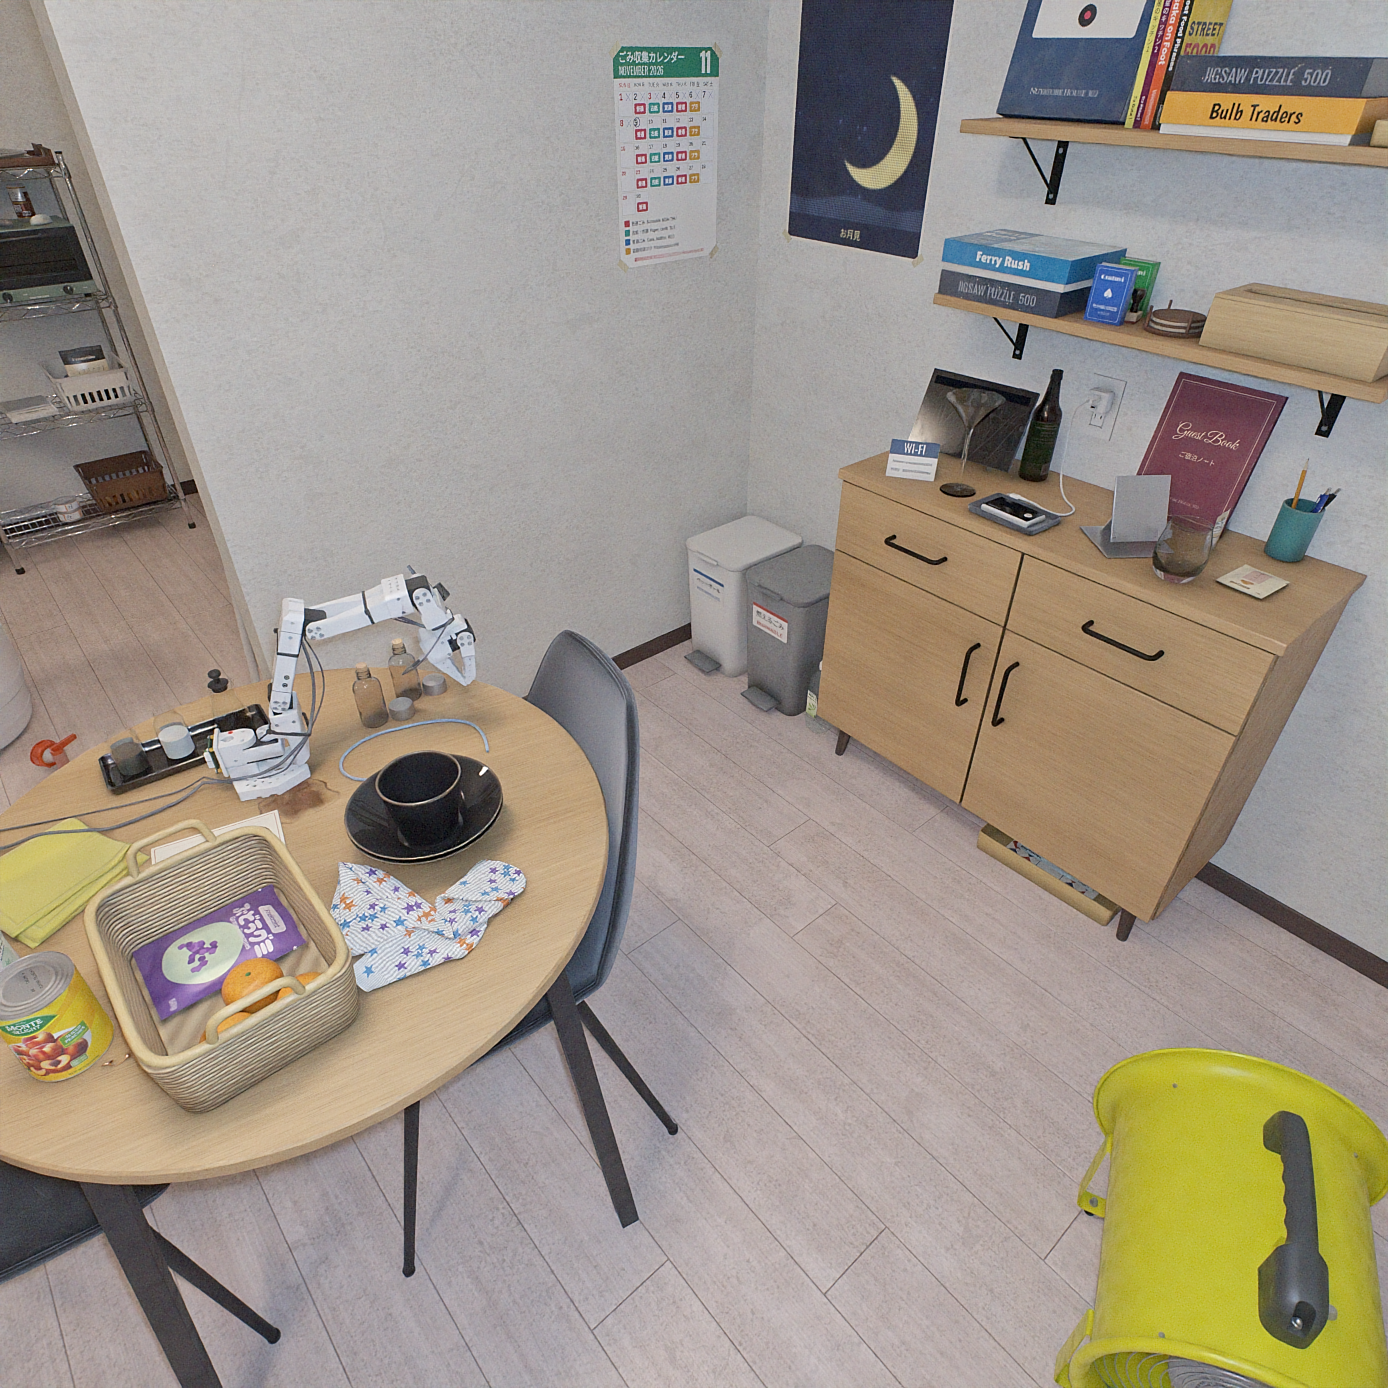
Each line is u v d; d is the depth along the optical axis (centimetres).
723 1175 149.1
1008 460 180.9
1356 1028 172.5
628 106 190.2
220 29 140.3
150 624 288.1
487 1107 158.3
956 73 175.6
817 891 199.3
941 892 199.4
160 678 263.8
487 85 169.9
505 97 173.0
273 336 165.3
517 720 132.0
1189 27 133.6
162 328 153.3
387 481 193.0
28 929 99.2
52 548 330.5
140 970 94.5
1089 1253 139.9
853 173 201.4
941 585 182.5
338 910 101.6
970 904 196.7
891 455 186.9
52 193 300.5
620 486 236.9
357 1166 149.8
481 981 95.3
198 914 100.2
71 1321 131.4
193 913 99.8
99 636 282.1
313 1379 125.9
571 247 196.4
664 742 241.5
